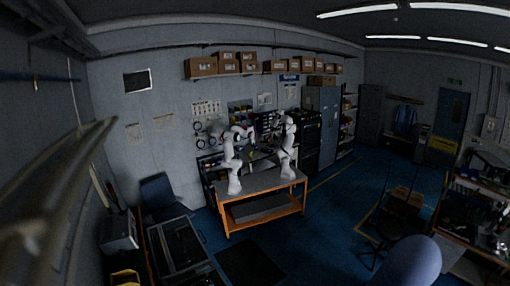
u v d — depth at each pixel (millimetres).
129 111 1967
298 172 2481
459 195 1363
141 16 1659
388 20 1956
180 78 2215
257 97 2961
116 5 1200
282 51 2963
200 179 2819
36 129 537
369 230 2169
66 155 465
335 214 2596
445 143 2855
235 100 2765
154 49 1858
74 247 594
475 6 561
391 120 4460
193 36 2117
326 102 3295
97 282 654
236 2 1820
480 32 985
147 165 2285
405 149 4159
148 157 2267
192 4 1706
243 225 2291
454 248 930
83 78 1386
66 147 878
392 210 2255
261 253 2076
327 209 2728
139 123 2081
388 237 1434
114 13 1353
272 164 3607
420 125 3728
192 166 2681
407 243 900
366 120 4774
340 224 2387
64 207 217
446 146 2842
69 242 585
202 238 2334
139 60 1848
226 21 2234
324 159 3804
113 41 1585
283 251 2083
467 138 2616
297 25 2960
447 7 848
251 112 2986
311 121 3050
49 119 685
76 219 758
